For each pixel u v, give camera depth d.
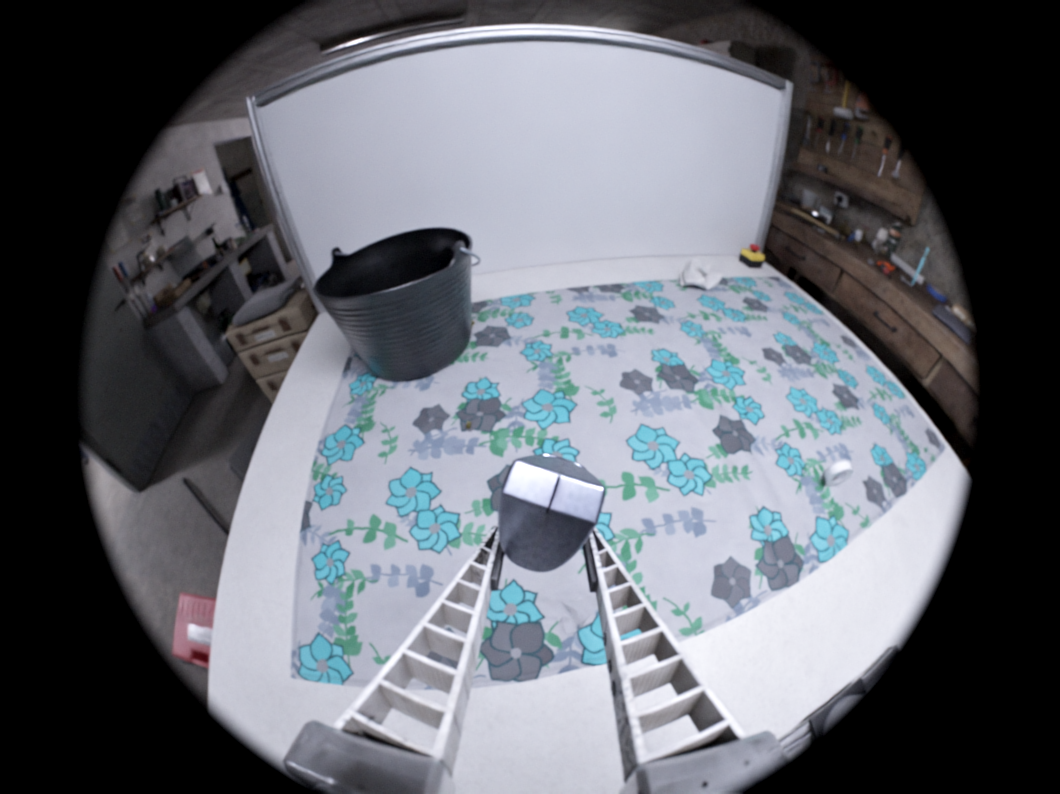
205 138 1.658
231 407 1.711
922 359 0.576
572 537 0.078
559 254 0.983
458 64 0.535
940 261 0.623
